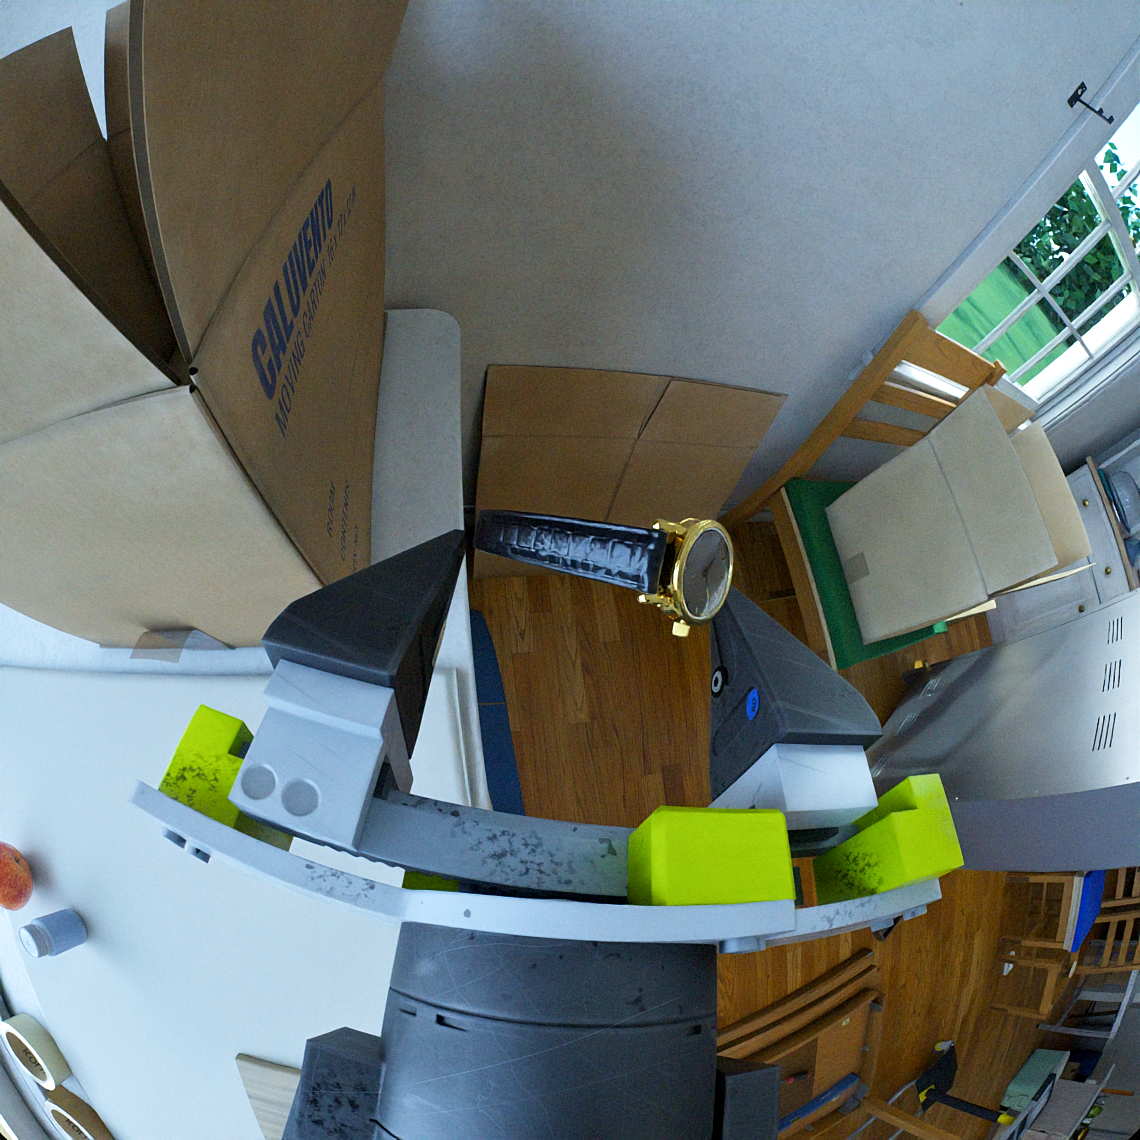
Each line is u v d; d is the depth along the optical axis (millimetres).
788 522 952
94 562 145
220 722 73
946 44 142
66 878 182
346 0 66
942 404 762
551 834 67
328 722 69
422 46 226
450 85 276
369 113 199
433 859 60
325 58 84
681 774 1117
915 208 400
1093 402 763
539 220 463
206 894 241
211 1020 182
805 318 644
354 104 157
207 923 229
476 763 357
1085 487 1078
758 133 343
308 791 60
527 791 1022
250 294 106
